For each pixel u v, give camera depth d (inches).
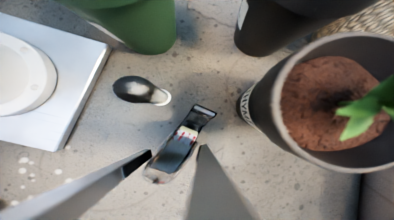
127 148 5.53
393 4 3.40
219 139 5.83
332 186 6.32
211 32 5.69
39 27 4.81
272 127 2.25
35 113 4.87
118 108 5.46
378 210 5.56
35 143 4.89
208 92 5.74
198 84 5.70
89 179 2.20
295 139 2.73
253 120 3.51
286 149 2.44
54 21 5.19
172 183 5.71
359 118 2.20
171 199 5.72
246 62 5.84
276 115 2.09
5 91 4.08
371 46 2.40
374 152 2.56
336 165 2.23
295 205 6.19
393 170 5.06
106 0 2.31
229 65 5.79
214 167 2.18
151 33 3.85
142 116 5.54
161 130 5.62
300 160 6.16
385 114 2.71
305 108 2.57
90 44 4.96
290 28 3.41
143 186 5.62
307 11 2.67
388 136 2.67
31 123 4.86
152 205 5.66
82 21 5.27
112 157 5.49
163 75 5.57
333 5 2.46
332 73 2.60
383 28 3.79
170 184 5.70
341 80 2.60
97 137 5.42
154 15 3.22
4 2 5.04
